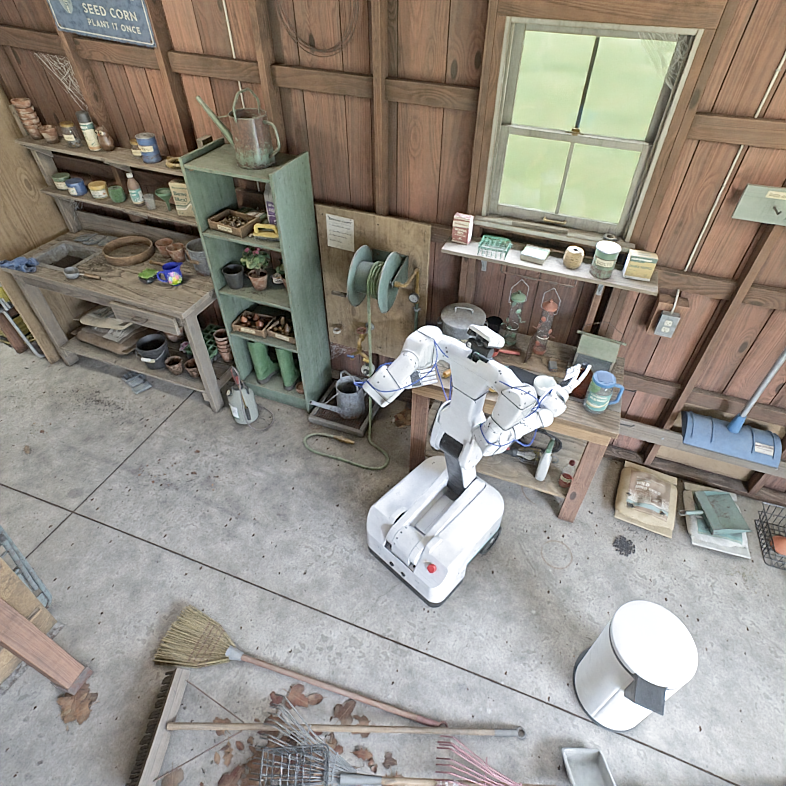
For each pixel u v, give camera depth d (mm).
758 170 2099
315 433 3371
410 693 2273
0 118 3132
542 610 2560
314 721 2186
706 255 2377
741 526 2812
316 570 2689
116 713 2198
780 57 1867
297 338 3076
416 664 2361
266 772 1905
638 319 2704
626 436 3244
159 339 3579
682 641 1893
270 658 2366
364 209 2863
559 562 2755
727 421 2832
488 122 2258
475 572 2702
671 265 2464
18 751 2107
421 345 2040
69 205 3510
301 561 2724
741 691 2319
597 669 2051
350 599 2579
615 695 1989
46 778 2045
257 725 2095
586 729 2190
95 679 2292
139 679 2293
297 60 2469
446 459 2430
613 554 2797
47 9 2777
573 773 2048
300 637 2437
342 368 3786
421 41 2228
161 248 3294
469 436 2178
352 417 3428
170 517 2901
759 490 3093
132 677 2298
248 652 2383
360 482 3114
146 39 2577
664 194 2193
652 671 1815
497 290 2895
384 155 2561
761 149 2052
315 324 3257
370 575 2676
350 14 2189
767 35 1843
